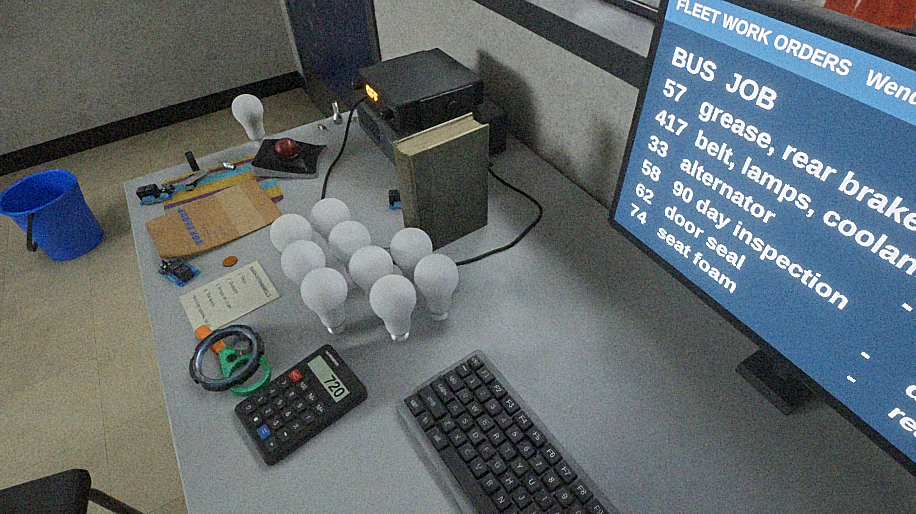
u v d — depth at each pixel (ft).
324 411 2.009
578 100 2.831
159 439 4.563
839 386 1.524
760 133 1.433
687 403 2.051
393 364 2.228
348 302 2.487
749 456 1.887
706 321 2.338
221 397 2.136
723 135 1.542
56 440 4.574
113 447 4.517
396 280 2.053
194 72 8.257
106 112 7.931
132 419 4.710
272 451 1.914
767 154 1.440
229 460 1.941
